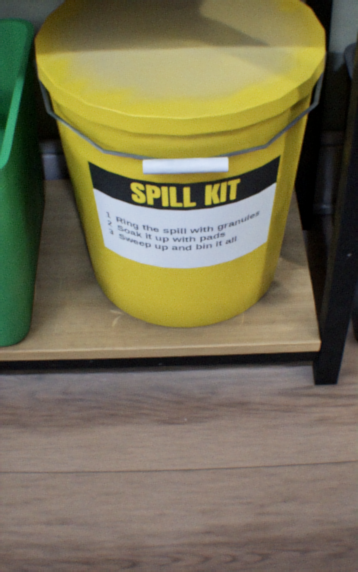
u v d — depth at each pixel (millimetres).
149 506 999
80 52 872
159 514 992
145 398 1104
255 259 1007
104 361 1067
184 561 950
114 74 842
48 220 1196
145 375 1128
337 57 1142
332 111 1210
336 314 1007
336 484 1011
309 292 1097
